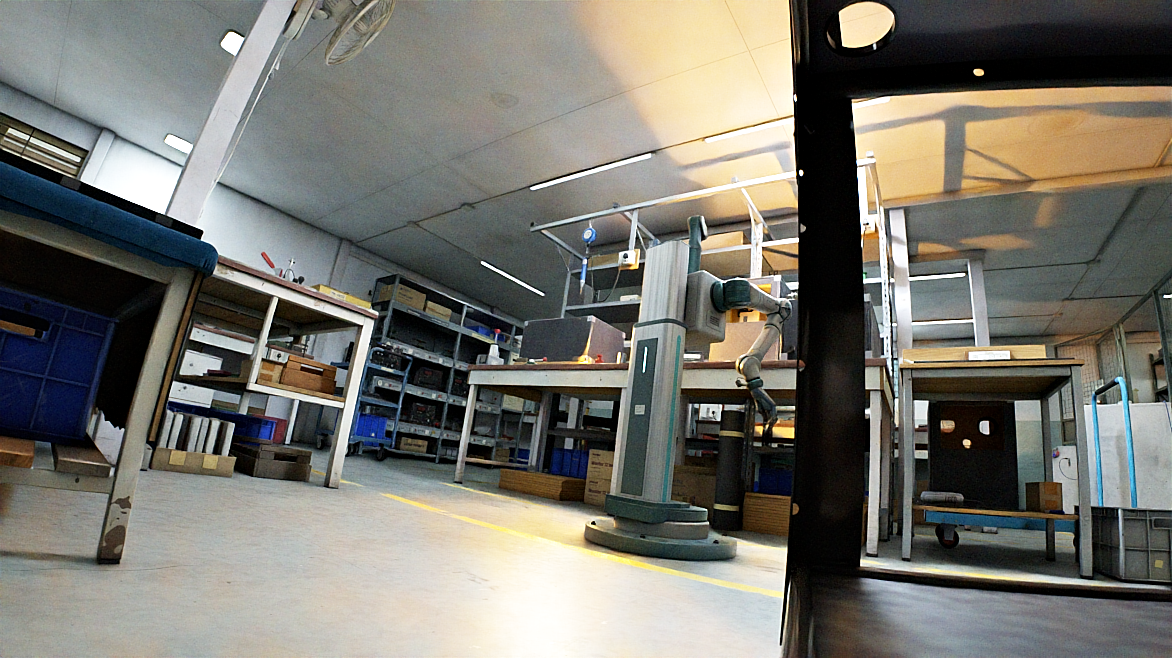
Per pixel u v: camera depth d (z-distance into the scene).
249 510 1.137
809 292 0.419
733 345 2.778
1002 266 4.013
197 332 3.453
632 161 3.333
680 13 2.162
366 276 5.593
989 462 2.159
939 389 2.212
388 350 4.185
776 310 1.919
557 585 0.967
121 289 0.888
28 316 0.799
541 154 3.430
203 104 3.072
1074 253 3.571
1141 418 2.267
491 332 6.597
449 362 5.898
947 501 1.821
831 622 0.212
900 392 3.005
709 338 1.825
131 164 3.591
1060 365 1.601
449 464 5.726
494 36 2.413
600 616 0.796
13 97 2.824
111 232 0.565
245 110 3.134
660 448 1.597
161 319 0.646
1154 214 2.855
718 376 2.351
